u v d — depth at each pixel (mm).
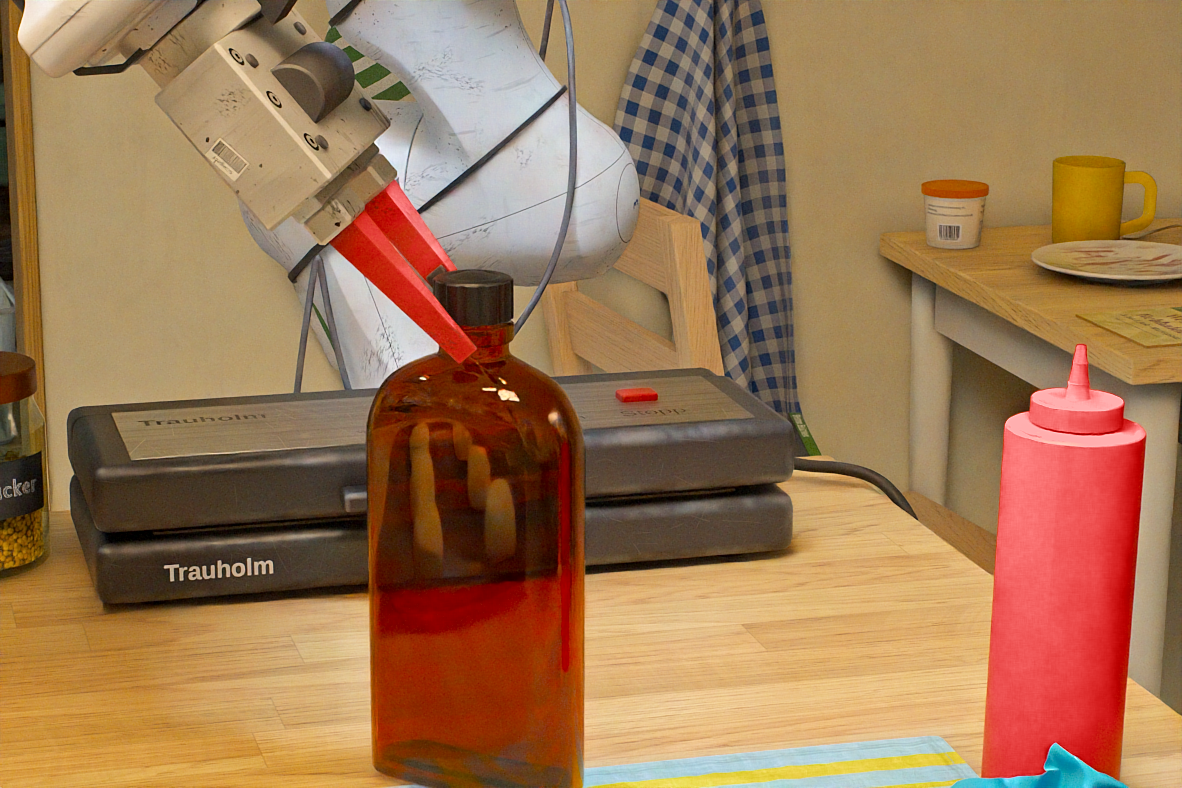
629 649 1319
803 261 3266
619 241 1693
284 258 1738
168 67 1073
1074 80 3303
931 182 3181
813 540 1490
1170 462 2703
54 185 3015
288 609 1376
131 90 3013
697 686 1270
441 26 1634
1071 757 1096
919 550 1472
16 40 2962
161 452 1372
